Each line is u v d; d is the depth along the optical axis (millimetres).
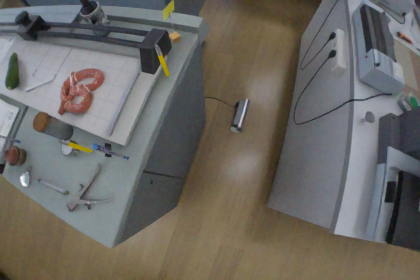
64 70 496
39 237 1316
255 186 1454
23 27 459
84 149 405
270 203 1346
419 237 376
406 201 407
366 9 660
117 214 420
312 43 1396
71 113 460
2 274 1180
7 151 392
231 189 1450
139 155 455
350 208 558
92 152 440
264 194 1439
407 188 416
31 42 538
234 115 1592
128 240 1348
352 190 573
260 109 1605
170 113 564
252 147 1528
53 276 1230
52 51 519
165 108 502
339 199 584
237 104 1529
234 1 1941
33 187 430
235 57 1733
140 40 541
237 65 1711
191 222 1390
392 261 1241
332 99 873
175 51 527
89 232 407
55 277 1229
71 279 1236
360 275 1233
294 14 1906
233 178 1470
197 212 1409
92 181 437
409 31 792
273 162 1498
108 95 471
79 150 429
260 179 1467
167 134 603
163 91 496
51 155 454
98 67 494
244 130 1561
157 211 785
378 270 1231
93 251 1314
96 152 457
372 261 1259
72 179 439
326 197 686
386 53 622
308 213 779
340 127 738
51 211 416
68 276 1242
